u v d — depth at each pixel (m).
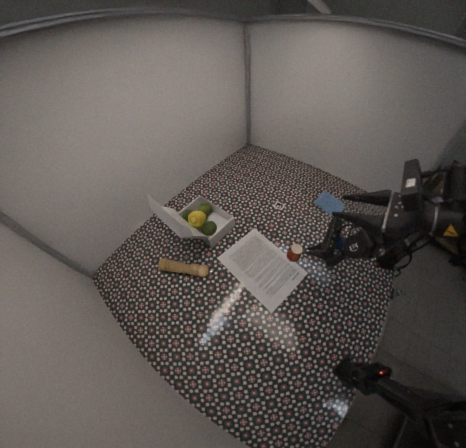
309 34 0.454
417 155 0.536
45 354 0.160
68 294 0.371
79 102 0.309
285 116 0.872
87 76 0.281
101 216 0.574
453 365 0.740
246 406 0.369
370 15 0.750
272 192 0.872
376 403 0.767
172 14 0.318
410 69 0.331
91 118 0.367
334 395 0.360
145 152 0.612
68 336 0.247
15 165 0.237
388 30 0.281
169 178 0.795
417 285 1.292
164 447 0.169
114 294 0.582
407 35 0.256
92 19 0.187
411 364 0.877
